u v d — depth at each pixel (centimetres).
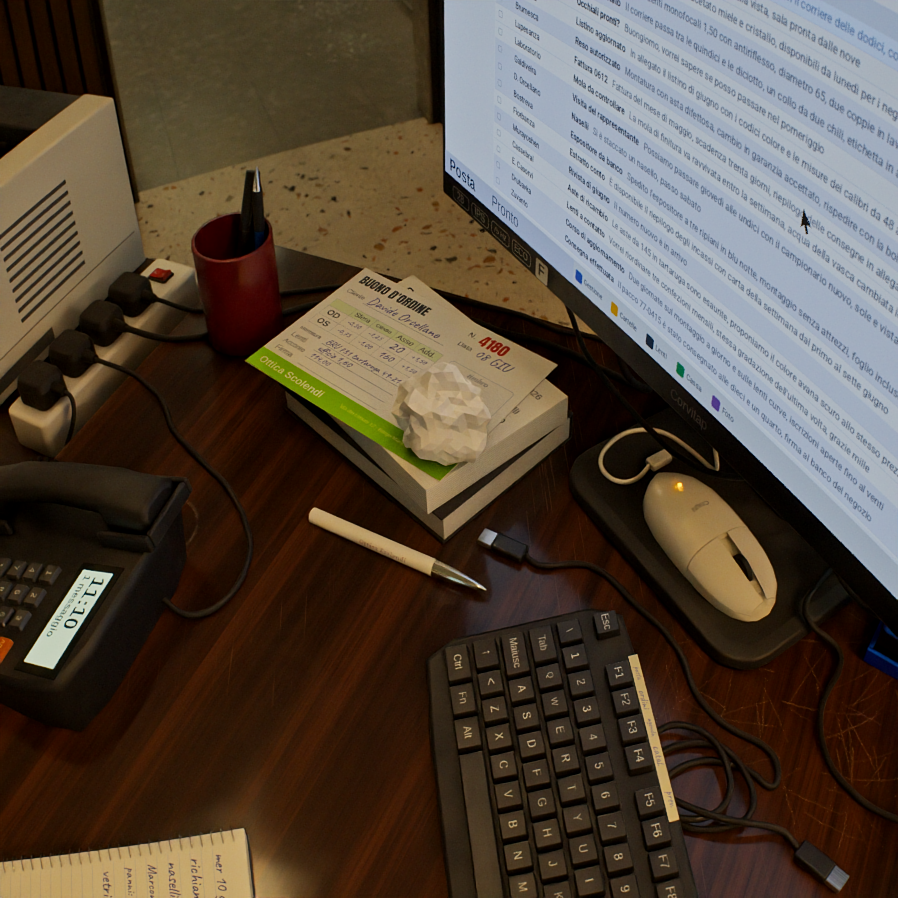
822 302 51.8
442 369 72.4
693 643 69.5
